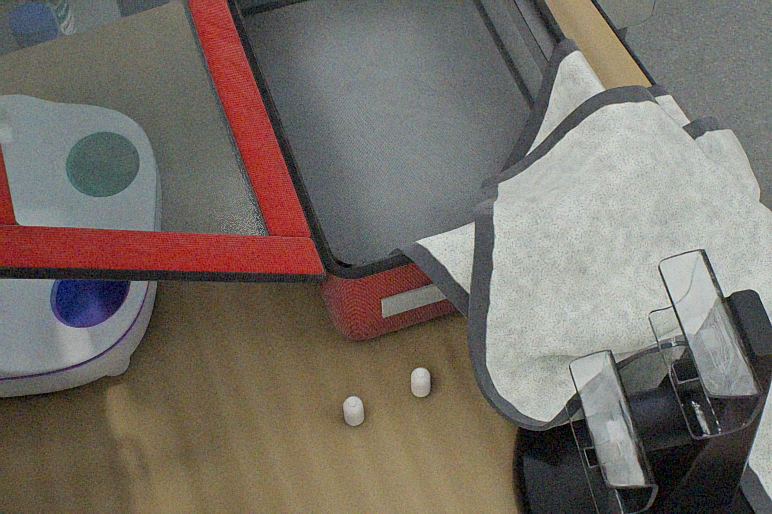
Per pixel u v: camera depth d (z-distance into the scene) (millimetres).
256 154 508
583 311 507
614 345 513
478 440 521
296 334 554
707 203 530
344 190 592
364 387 537
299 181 517
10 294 526
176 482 515
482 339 502
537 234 496
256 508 508
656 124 524
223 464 519
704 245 525
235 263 462
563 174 520
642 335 514
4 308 521
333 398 535
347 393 536
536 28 580
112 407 536
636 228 509
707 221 527
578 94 541
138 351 551
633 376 496
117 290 558
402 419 528
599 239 502
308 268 479
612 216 502
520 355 509
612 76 633
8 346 513
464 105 619
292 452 521
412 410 530
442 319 555
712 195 533
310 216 507
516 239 495
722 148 592
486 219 497
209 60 536
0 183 433
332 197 590
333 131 613
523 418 502
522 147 578
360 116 618
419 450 520
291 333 554
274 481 514
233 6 576
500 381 512
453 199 587
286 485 513
